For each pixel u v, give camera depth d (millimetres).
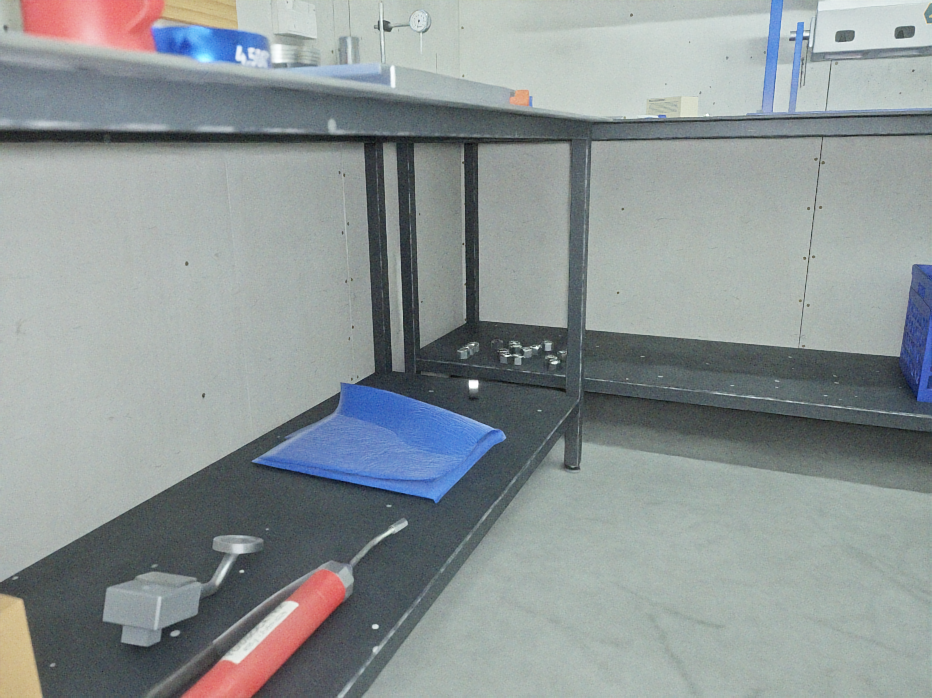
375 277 2032
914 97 2054
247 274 1629
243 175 1587
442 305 2620
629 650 1257
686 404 2442
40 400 1188
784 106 2189
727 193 2314
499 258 2683
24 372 1158
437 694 1162
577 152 1721
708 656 1239
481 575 1483
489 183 2625
